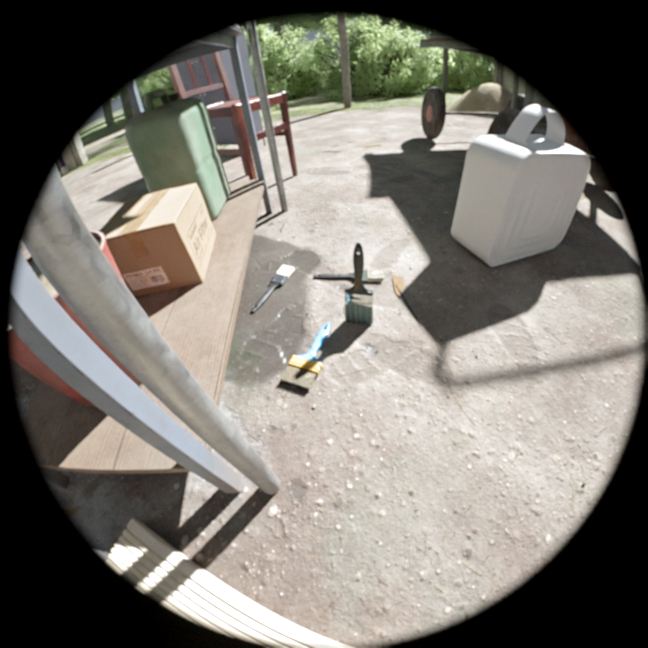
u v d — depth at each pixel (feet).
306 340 2.459
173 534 1.501
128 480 1.733
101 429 1.433
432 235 3.462
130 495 1.663
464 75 15.625
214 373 1.641
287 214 4.234
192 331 1.902
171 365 0.694
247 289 3.039
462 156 5.651
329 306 2.733
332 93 14.911
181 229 1.984
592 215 3.663
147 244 1.952
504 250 2.785
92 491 1.675
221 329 1.889
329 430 1.889
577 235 3.281
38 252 0.382
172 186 2.737
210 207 2.997
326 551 1.411
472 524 1.420
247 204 3.330
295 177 5.388
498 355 2.165
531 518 1.384
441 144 6.394
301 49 14.782
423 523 1.458
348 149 6.518
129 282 2.147
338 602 1.238
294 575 1.341
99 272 0.476
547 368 2.032
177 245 2.004
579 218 3.595
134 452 1.334
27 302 0.510
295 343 2.447
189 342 1.833
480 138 2.423
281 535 1.482
